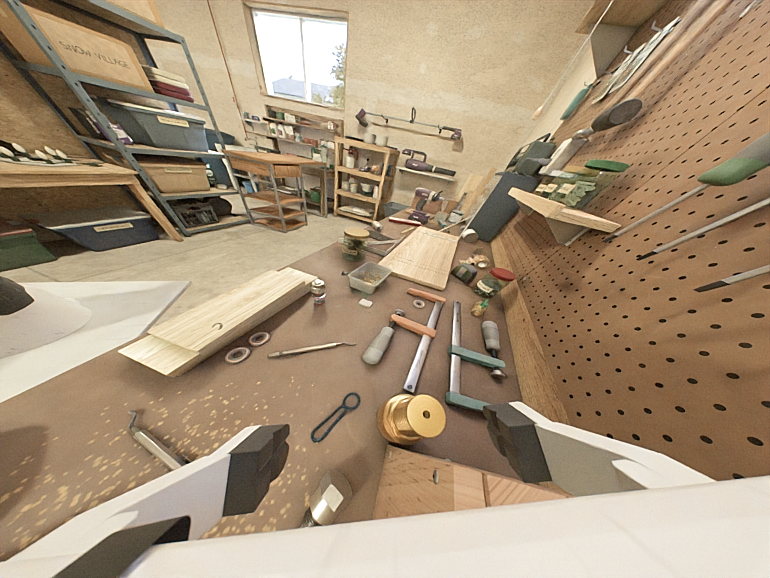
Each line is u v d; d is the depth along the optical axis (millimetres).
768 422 128
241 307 318
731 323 163
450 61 1887
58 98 1227
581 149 617
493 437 66
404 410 185
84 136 1342
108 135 1226
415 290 506
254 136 3111
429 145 2428
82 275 1266
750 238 179
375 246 738
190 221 1886
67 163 1173
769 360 139
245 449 55
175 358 249
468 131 2211
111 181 1267
